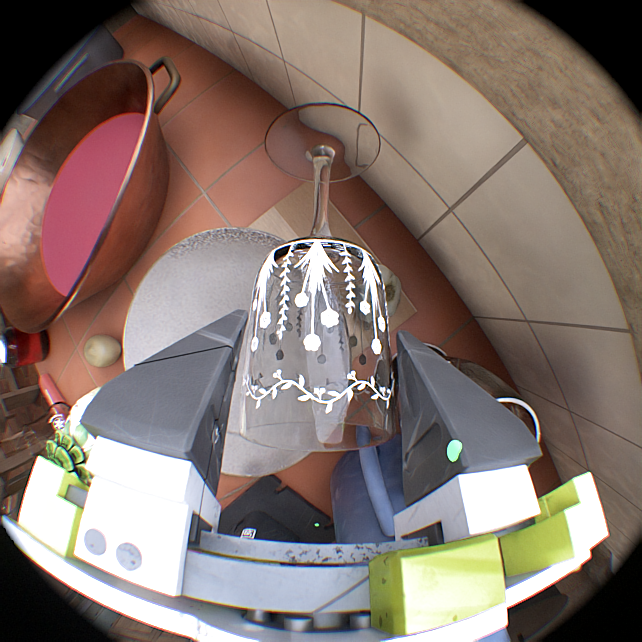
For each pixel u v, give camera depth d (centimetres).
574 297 11.3
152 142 19.7
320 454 29.8
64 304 18.1
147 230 26.6
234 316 9.2
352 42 10.4
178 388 5.6
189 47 27.1
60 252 27.1
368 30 8.7
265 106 27.5
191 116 28.1
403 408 8.8
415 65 9.1
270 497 29.6
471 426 6.0
